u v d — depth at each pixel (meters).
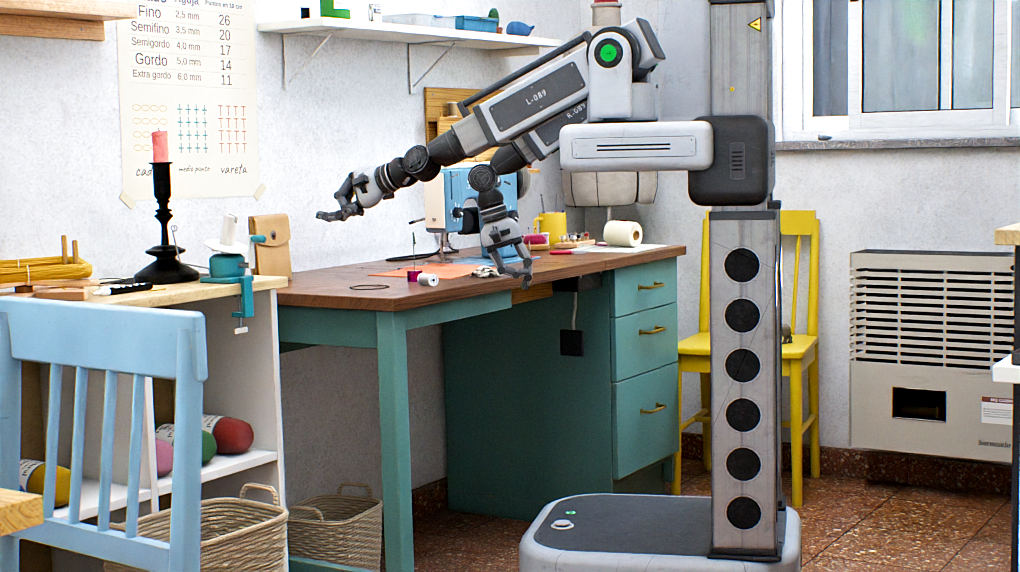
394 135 3.702
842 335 4.174
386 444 2.807
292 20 3.170
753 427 2.560
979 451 3.816
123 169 2.902
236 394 2.916
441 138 2.685
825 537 3.584
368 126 3.605
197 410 1.603
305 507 3.060
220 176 3.147
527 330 3.735
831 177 4.141
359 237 3.590
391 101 3.685
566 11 4.461
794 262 4.232
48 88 2.732
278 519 2.350
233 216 2.714
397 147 3.715
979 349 3.816
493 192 2.934
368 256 3.625
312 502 3.264
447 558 3.482
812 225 4.134
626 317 3.639
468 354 3.849
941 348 3.872
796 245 4.165
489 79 4.088
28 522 1.265
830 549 3.480
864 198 4.093
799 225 4.154
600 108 2.515
